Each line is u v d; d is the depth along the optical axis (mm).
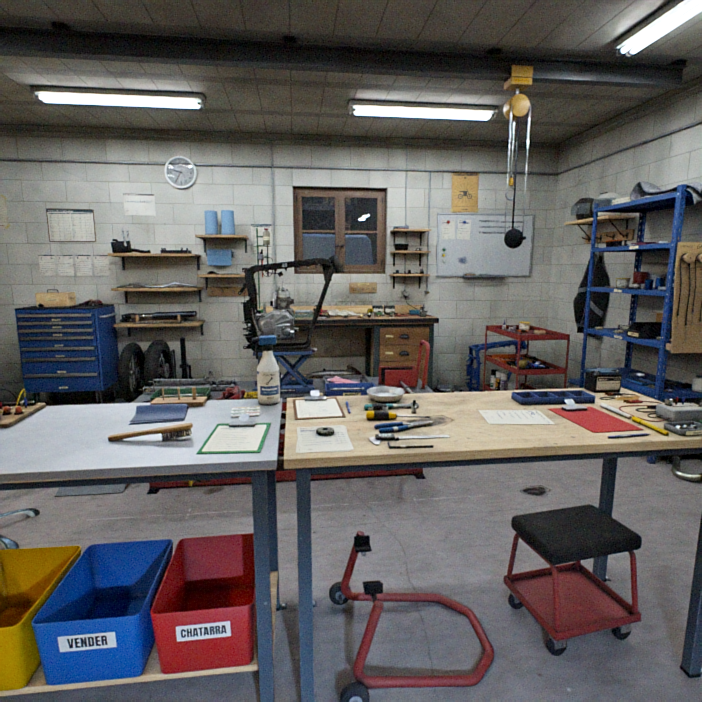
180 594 1645
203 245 4850
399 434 1412
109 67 3196
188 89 3587
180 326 4958
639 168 3961
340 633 1769
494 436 1395
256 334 2998
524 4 2438
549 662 1638
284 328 2977
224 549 1727
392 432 1429
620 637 1728
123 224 4722
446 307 5281
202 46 2763
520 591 1854
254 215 4862
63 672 1332
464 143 5003
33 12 2512
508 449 1304
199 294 4919
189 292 4911
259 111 4087
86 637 1315
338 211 5028
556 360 5285
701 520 1514
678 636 1754
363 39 2809
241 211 4840
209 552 1720
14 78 3380
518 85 2993
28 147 4504
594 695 1511
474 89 3590
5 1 2409
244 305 2944
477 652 1681
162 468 1192
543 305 5419
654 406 1678
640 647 1703
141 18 2573
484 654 1639
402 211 5042
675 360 3629
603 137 4409
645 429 1455
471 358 5074
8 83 3470
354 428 1466
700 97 3358
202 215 4800
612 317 4338
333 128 4581
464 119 4307
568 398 1723
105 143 4580
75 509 2685
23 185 4553
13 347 4789
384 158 4927
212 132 4681
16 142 4485
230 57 2791
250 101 3844
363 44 2871
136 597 1696
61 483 1215
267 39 2808
